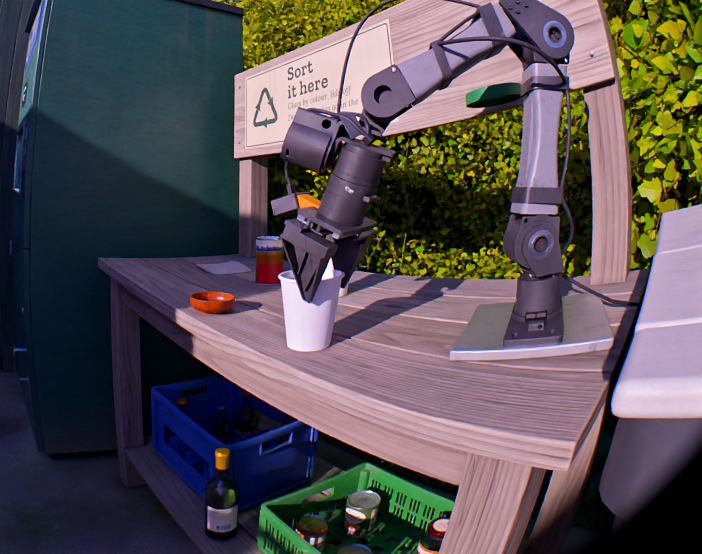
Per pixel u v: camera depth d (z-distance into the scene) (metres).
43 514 0.549
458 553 0.130
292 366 0.404
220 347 0.530
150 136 1.439
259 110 1.361
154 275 0.960
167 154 1.449
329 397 0.337
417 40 0.879
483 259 1.486
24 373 1.093
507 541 0.109
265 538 0.416
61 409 0.945
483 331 0.376
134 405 0.919
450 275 1.489
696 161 0.498
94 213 1.259
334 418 0.355
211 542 0.438
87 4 1.464
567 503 0.213
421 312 0.549
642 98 0.783
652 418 0.059
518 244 0.386
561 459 0.118
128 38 1.506
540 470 0.151
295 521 0.470
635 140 0.744
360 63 1.021
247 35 2.544
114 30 1.488
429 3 0.865
